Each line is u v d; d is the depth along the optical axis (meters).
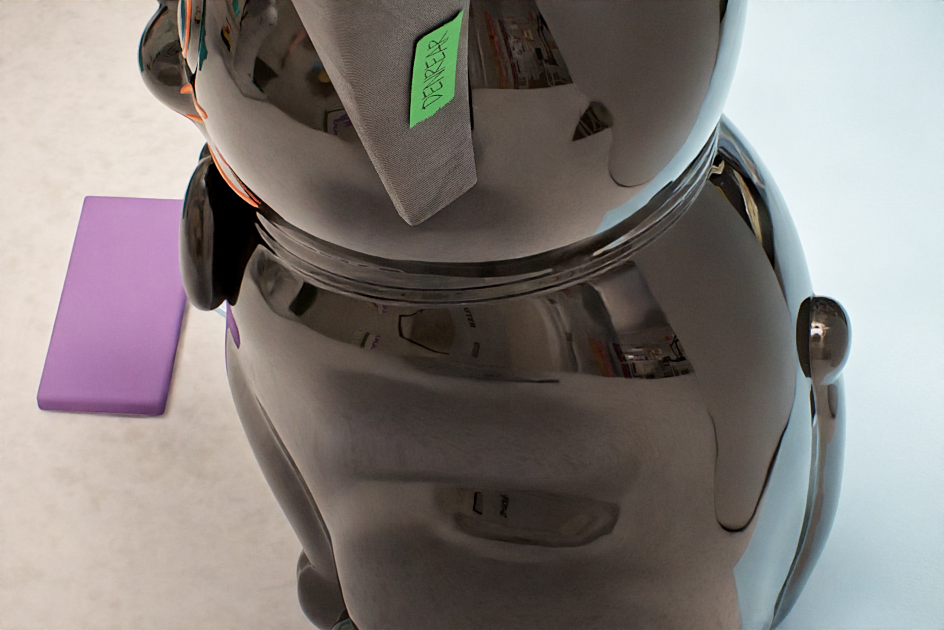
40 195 0.532
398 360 0.373
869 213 0.533
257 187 0.348
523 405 0.373
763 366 0.384
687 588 0.395
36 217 0.527
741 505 0.393
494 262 0.345
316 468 0.404
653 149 0.339
